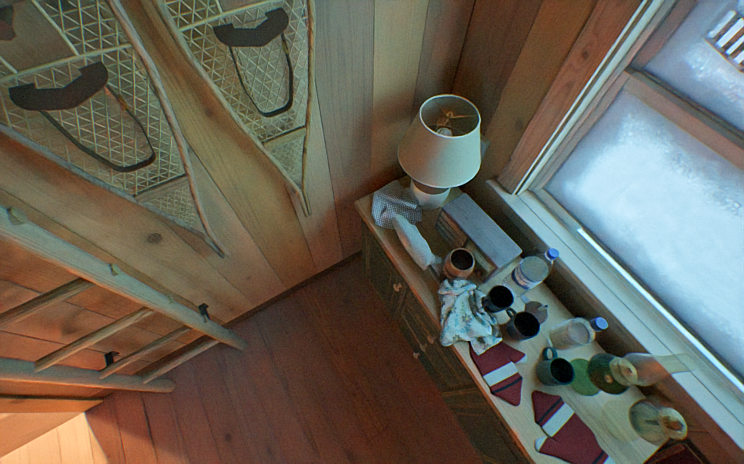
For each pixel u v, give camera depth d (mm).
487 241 1147
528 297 1226
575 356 1128
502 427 1088
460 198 1233
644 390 1157
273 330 1955
